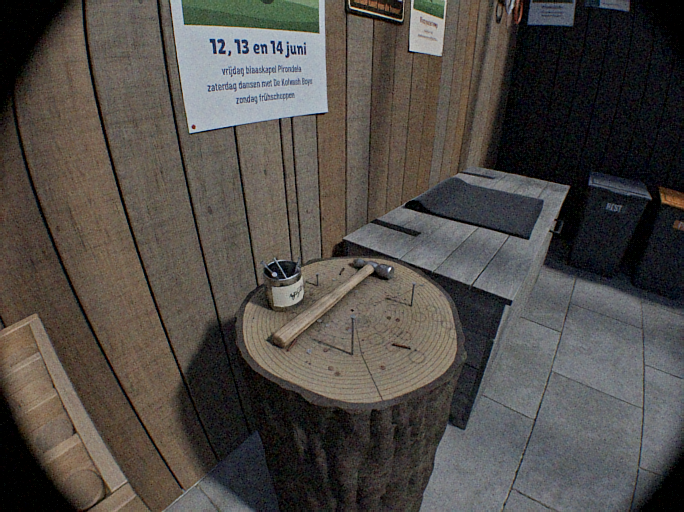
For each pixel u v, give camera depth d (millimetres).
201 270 775
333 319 623
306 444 544
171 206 670
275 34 731
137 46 520
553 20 2006
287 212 956
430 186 1714
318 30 825
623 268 2151
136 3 491
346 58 950
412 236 1164
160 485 842
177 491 902
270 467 725
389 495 611
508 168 2587
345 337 582
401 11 1066
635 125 2005
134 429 735
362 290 706
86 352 602
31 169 450
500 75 2119
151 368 735
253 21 675
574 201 2378
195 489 943
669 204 1660
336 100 968
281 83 791
